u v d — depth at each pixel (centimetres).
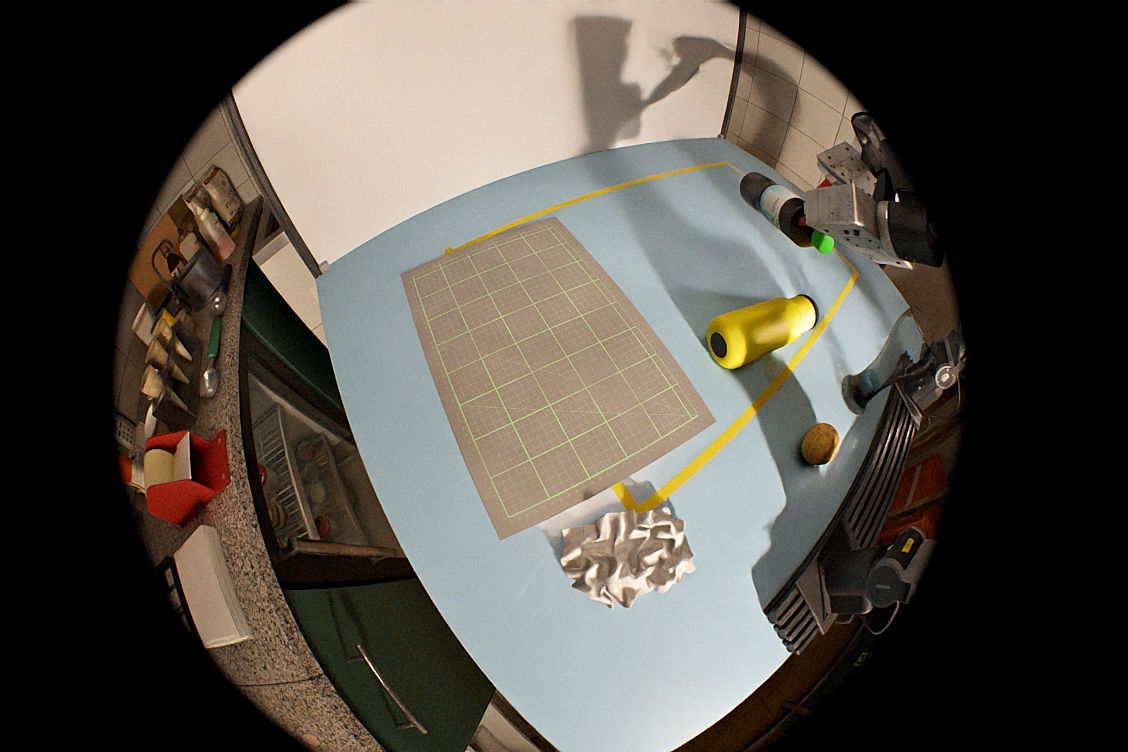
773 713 57.2
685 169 68.8
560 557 32.5
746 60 57.6
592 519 35.5
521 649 28.8
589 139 67.6
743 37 39.9
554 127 60.3
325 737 13.6
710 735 60.3
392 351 46.5
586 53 44.1
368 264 56.0
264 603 22.2
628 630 29.2
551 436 39.7
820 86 39.5
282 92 22.3
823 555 26.5
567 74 48.3
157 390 24.4
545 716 24.2
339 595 39.7
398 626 48.8
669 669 26.1
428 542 34.8
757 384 41.5
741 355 37.5
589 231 56.0
